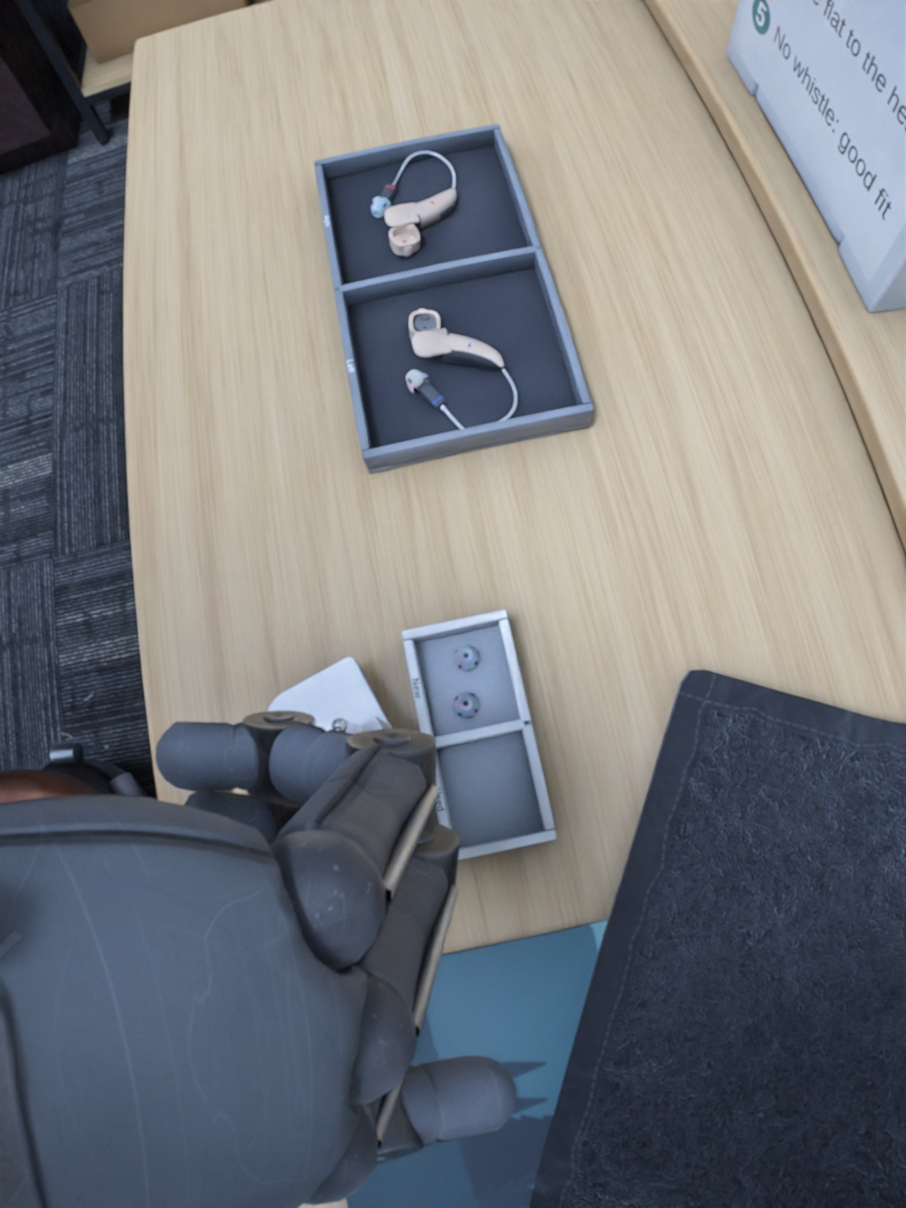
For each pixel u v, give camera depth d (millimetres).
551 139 301
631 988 205
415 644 242
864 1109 173
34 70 1143
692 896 212
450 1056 208
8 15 1041
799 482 253
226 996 57
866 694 232
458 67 318
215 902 60
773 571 245
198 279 292
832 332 253
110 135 1327
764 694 226
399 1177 197
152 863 59
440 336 263
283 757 114
